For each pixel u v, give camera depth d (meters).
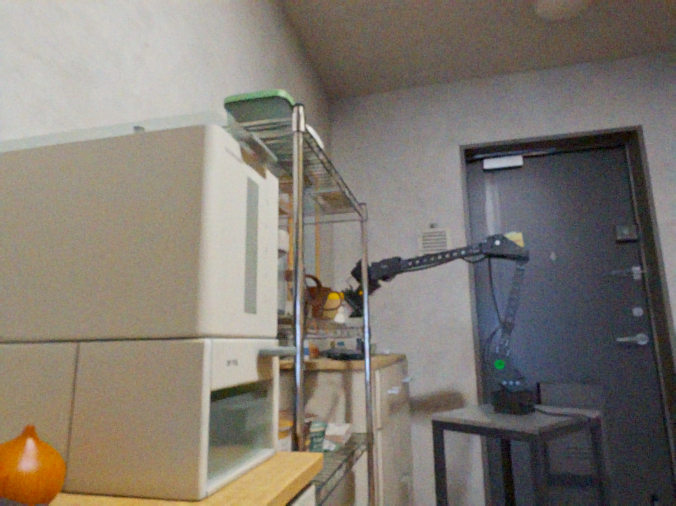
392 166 2.524
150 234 0.496
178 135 0.512
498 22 2.071
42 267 0.521
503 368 1.463
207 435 0.447
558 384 2.195
